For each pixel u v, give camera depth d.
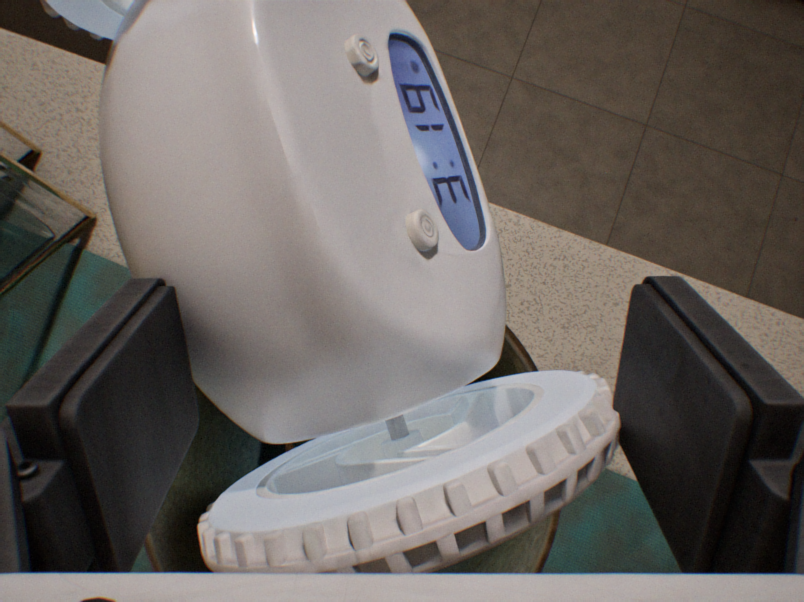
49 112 0.375
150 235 0.106
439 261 0.117
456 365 0.114
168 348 0.103
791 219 1.302
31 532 0.070
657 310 0.095
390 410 0.110
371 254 0.100
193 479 0.292
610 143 1.329
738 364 0.077
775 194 1.311
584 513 0.335
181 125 0.098
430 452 0.112
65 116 0.375
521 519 0.093
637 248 1.294
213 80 0.096
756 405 0.071
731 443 0.073
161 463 0.099
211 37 0.097
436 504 0.090
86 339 0.085
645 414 0.100
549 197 1.311
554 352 0.352
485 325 0.121
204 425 0.300
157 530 0.260
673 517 0.089
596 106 1.343
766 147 1.327
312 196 0.092
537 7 1.380
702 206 1.307
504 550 0.277
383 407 0.109
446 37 1.369
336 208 0.096
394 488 0.093
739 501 0.075
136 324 0.092
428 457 0.106
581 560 0.333
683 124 1.336
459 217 0.128
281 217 0.093
